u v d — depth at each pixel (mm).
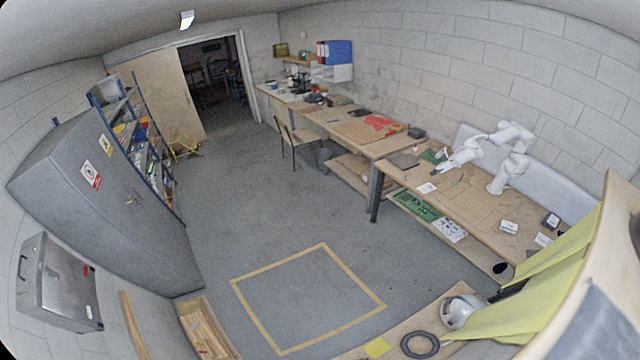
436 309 1182
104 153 1074
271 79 3795
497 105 1335
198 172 3111
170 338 1049
